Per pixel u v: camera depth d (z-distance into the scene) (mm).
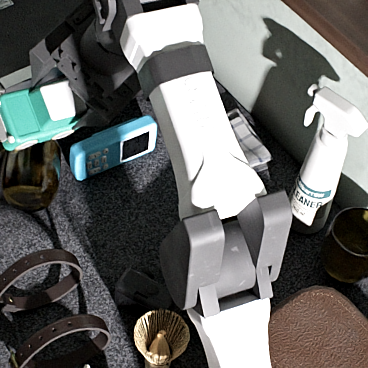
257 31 1192
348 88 1085
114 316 1079
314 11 787
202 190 689
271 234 706
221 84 1340
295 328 975
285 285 1128
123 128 1182
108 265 1123
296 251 1162
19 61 1134
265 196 696
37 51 899
